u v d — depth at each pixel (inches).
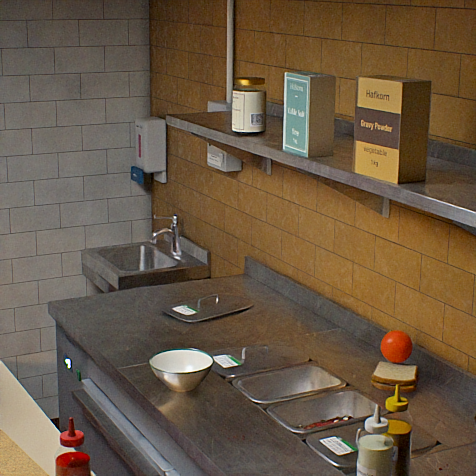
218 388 94.63
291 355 101.99
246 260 130.35
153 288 124.60
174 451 89.85
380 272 104.30
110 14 149.35
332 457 80.74
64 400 120.47
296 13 113.71
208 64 135.59
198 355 96.94
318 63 110.68
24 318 154.14
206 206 141.12
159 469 91.34
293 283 119.83
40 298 154.61
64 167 151.52
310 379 100.16
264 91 104.60
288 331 110.01
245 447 82.85
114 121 153.57
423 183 81.84
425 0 92.92
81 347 111.88
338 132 107.72
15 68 144.59
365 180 84.19
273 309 117.21
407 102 80.10
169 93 148.49
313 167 91.49
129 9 150.56
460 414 89.53
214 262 140.75
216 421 87.63
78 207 154.07
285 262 122.33
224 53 130.95
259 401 91.57
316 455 81.59
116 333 108.85
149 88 155.01
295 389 99.60
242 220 131.52
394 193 80.69
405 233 99.64
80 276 156.89
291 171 118.61
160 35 149.15
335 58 107.53
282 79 118.16
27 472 78.79
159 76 151.18
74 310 116.15
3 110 145.18
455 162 90.86
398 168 81.14
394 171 81.52
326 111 92.62
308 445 84.87
